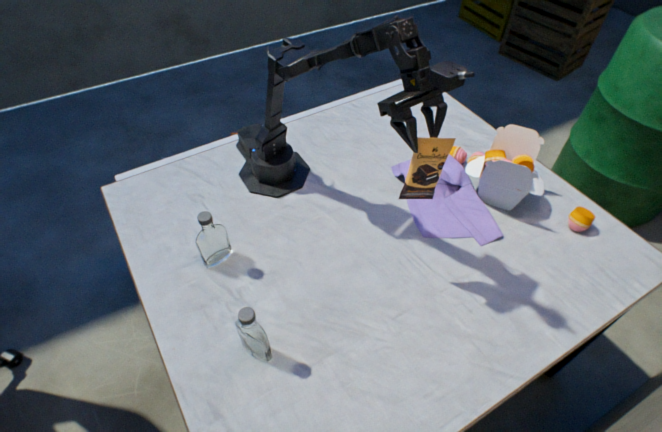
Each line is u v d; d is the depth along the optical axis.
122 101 2.844
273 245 1.136
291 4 3.253
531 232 1.177
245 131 1.361
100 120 2.707
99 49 2.802
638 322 1.835
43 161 2.451
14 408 1.574
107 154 2.497
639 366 1.708
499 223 1.196
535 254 1.128
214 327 0.981
